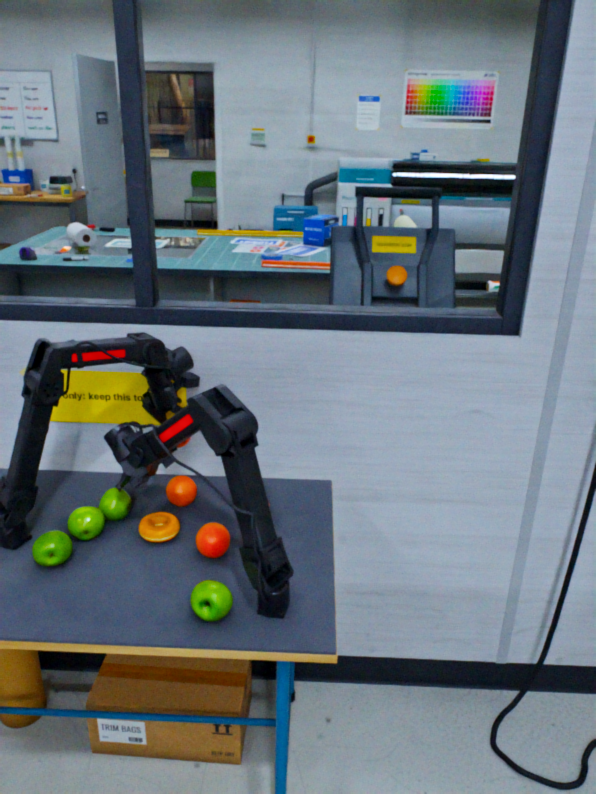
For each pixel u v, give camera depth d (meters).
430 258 1.995
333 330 1.680
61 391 1.405
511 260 1.594
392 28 5.868
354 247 2.006
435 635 2.028
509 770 1.835
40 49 6.041
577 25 1.377
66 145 6.360
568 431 1.742
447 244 2.001
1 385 1.752
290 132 6.238
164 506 1.633
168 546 1.484
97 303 1.703
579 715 2.008
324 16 5.851
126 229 4.506
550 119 1.467
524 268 1.598
